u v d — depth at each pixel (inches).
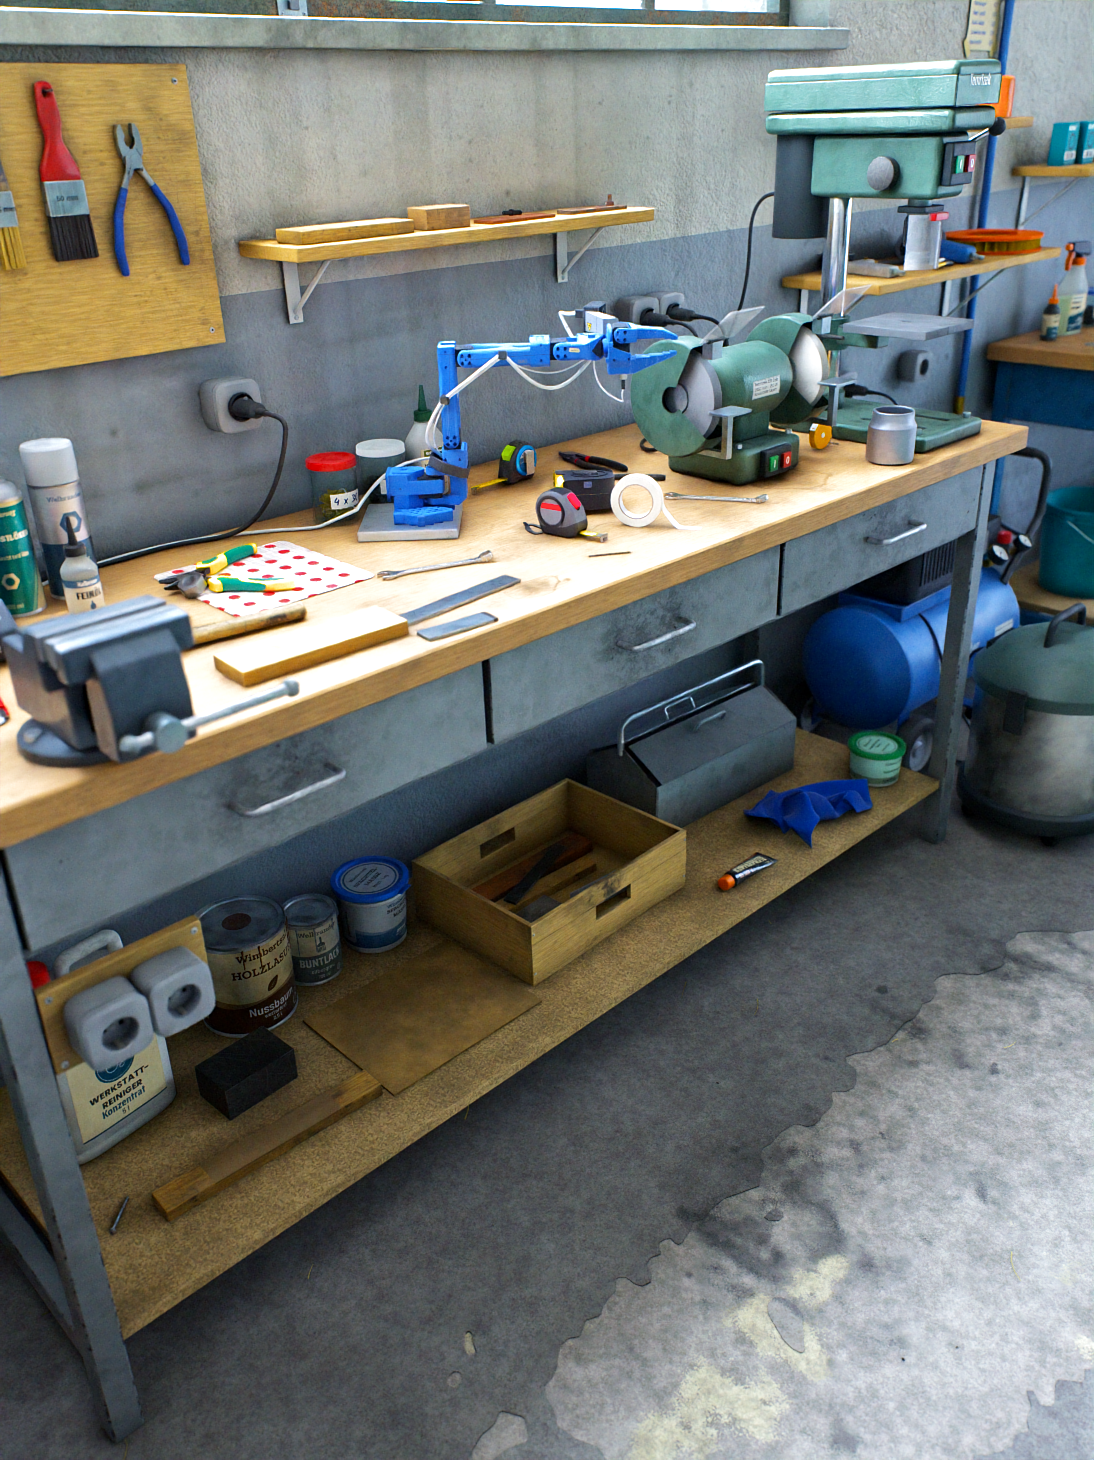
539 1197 73.47
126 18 61.46
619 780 97.43
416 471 72.28
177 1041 77.31
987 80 78.84
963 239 113.52
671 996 89.52
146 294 66.65
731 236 98.40
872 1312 66.11
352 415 78.92
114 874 50.91
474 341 83.86
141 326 66.98
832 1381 62.66
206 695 53.30
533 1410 61.66
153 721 44.47
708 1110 79.36
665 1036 85.72
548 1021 77.90
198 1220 64.81
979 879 101.74
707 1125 78.21
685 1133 77.65
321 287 74.63
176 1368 64.34
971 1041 84.56
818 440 86.92
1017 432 90.33
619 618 68.19
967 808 110.17
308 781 56.47
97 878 50.42
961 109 78.13
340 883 84.04
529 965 80.47
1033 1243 69.77
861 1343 64.51
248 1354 64.90
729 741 99.68
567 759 104.13
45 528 62.80
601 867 92.92
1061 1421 60.54
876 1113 78.83
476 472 84.70
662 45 85.85
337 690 53.96
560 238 86.00
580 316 72.17
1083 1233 70.31
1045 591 142.07
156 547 70.96
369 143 74.00
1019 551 122.74
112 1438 60.64
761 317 104.07
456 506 75.50
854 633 112.36
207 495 73.59
